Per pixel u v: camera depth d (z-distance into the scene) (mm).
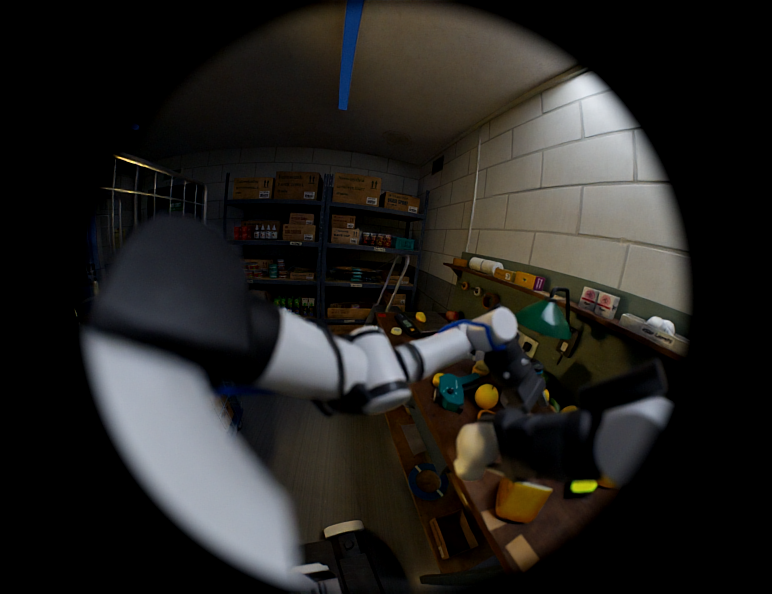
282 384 166
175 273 76
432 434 491
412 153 1798
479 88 692
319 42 458
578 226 558
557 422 149
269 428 1156
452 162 1444
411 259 2387
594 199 467
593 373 469
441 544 452
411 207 1860
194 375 51
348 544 445
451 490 747
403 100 944
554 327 406
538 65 389
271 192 1482
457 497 704
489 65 505
